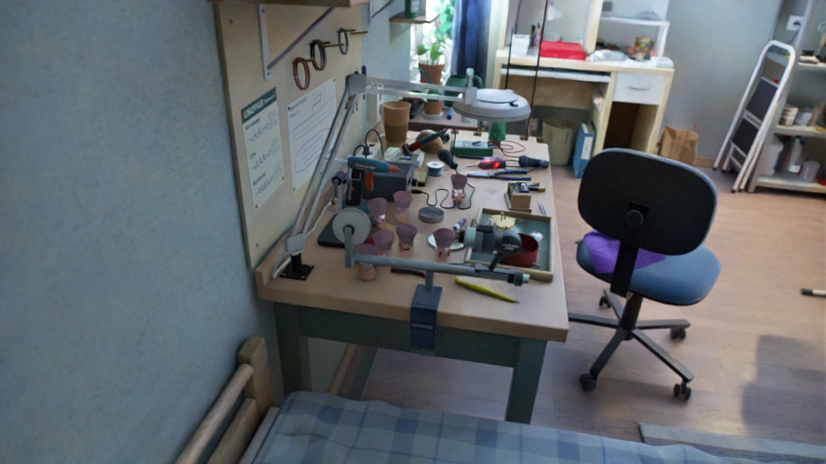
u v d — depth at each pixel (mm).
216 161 860
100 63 582
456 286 1054
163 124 710
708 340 2073
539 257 1152
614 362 1949
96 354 631
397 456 932
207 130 822
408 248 1123
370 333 1079
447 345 1056
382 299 1008
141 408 732
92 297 614
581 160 3441
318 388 1590
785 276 2510
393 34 2026
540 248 1187
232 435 946
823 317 2223
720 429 1677
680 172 1389
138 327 707
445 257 1115
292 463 919
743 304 2295
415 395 1779
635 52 3395
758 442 1621
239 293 999
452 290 1042
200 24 765
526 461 926
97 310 625
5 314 497
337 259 1128
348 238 960
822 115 3377
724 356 1991
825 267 2596
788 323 2181
